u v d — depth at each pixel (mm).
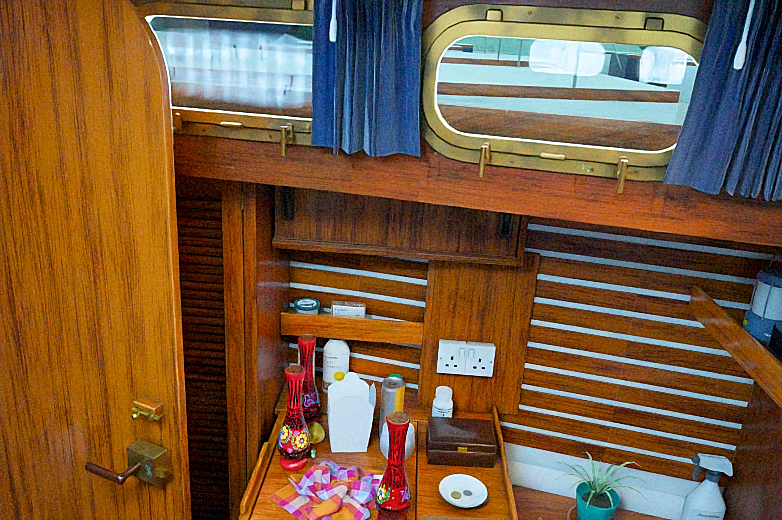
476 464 1560
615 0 960
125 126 997
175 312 1067
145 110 971
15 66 1063
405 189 1135
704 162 939
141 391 1152
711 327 1448
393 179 1135
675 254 1560
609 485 1667
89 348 1181
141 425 1178
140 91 965
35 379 1278
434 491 1473
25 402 1314
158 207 1014
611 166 1024
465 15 1015
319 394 1832
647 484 1767
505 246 1536
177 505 1197
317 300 1802
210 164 1204
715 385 1629
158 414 1127
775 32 836
